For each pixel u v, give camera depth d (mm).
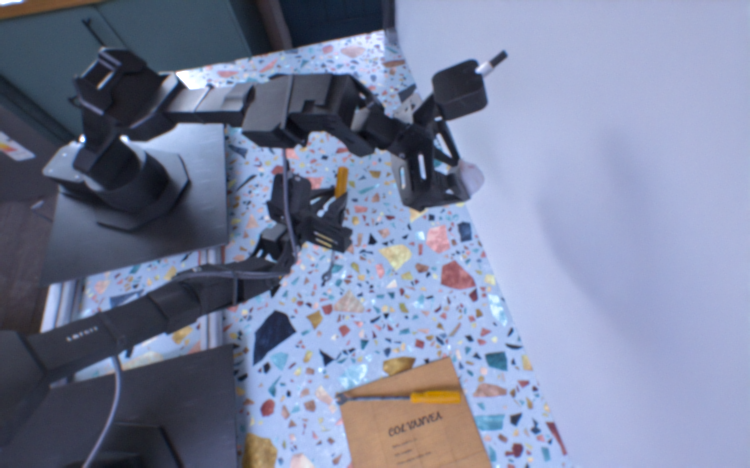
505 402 586
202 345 626
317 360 633
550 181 422
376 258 716
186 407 576
